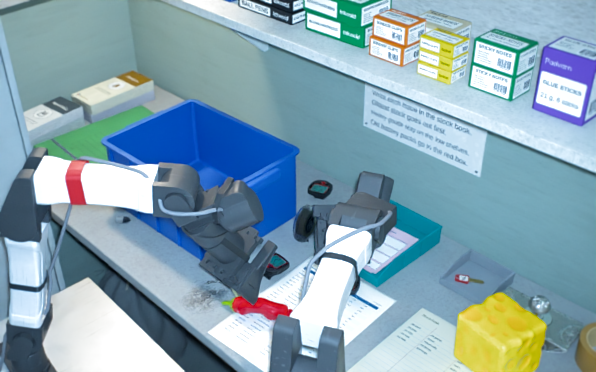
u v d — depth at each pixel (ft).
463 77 3.976
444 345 4.298
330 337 3.152
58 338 4.854
